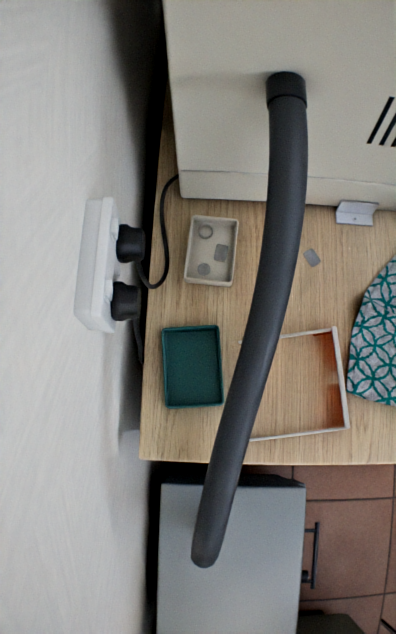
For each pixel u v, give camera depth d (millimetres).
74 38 375
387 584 1425
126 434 789
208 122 572
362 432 708
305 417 714
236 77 488
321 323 744
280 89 469
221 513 574
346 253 767
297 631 1198
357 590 1424
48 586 365
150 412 716
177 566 990
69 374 447
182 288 755
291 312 747
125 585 777
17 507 311
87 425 521
